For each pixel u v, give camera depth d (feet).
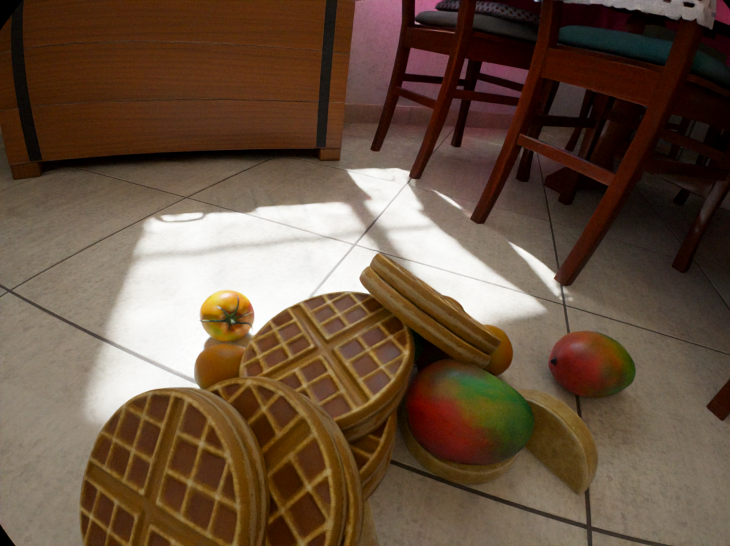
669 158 3.528
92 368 1.439
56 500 1.003
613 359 1.495
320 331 1.291
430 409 1.129
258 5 2.902
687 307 2.463
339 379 1.118
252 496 0.752
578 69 2.314
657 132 1.961
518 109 2.749
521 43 3.350
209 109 3.194
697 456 1.435
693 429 1.560
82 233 2.239
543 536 1.137
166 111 3.048
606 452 1.429
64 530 0.938
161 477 0.835
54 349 1.479
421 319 1.164
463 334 1.194
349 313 1.344
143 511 0.820
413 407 1.178
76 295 1.773
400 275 1.235
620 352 1.537
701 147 2.627
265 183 3.246
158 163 3.352
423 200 3.394
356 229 2.749
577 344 1.562
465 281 2.354
